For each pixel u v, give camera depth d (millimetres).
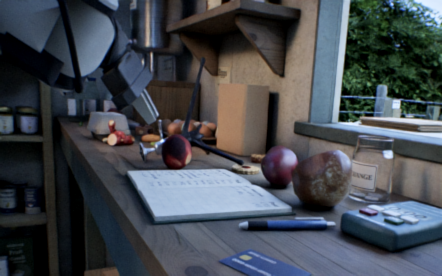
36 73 479
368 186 697
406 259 462
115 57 750
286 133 1137
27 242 1933
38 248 2146
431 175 728
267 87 1128
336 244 496
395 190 803
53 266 1887
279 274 399
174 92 1633
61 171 2122
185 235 493
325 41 1007
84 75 541
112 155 1017
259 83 1257
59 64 487
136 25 1605
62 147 1746
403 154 768
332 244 495
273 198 649
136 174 761
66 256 2224
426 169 737
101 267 1523
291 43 1094
